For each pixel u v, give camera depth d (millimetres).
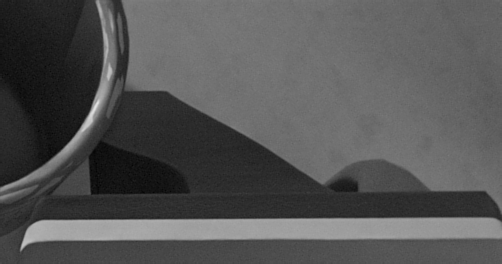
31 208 192
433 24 301
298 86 297
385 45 300
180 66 294
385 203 119
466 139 301
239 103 295
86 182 281
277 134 296
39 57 221
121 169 165
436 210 117
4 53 242
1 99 273
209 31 295
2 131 273
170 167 157
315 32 298
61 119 227
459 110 301
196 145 163
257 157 158
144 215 119
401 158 299
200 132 168
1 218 176
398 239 112
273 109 296
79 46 177
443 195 120
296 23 297
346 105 298
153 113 177
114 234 115
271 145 296
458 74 301
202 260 115
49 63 216
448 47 301
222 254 114
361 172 230
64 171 146
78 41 176
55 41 196
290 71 297
